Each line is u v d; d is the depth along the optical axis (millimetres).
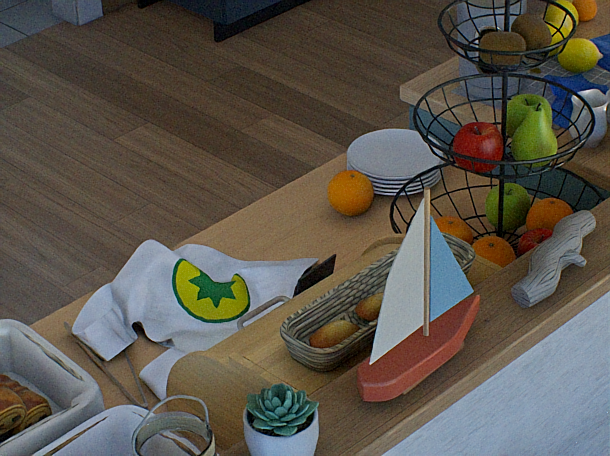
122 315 2356
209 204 4172
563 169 2514
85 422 2065
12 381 2194
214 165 4334
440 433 1929
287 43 4921
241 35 4978
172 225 4095
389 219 2575
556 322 2014
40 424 2066
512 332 1977
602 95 2609
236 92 4671
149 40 4973
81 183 4281
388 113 4538
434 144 2260
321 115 4541
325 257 2492
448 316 1943
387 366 1867
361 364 1873
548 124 2274
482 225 2514
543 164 2295
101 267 3949
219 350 2079
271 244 2527
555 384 2096
